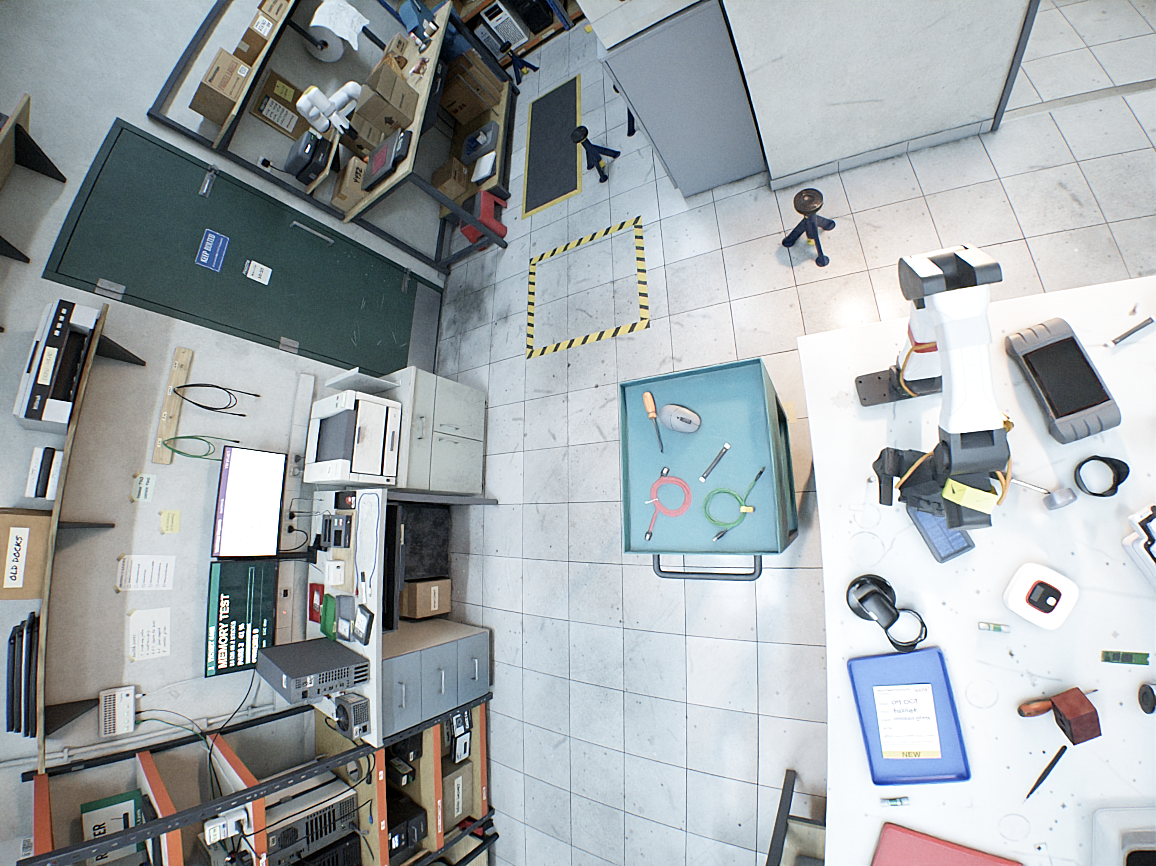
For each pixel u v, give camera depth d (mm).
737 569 1617
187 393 1594
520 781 1940
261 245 1919
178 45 1516
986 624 617
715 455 987
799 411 1601
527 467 2291
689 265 1985
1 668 918
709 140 1692
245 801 1077
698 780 1506
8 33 929
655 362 1991
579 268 2361
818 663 1385
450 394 2262
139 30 1357
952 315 424
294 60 2067
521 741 1985
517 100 3105
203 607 1533
